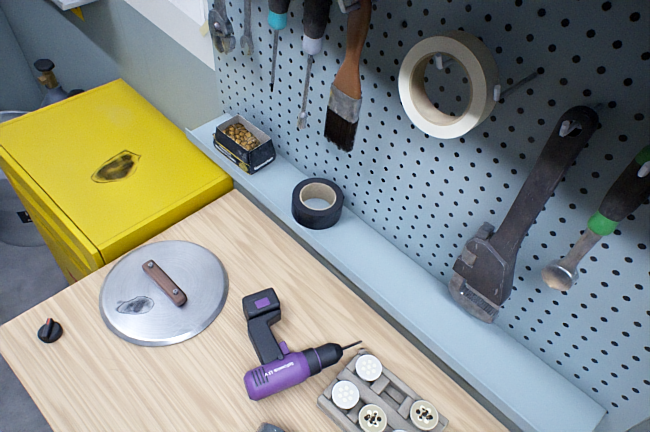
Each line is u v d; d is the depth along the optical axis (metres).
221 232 1.234
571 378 0.760
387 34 0.670
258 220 1.265
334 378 1.025
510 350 0.787
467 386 1.020
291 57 0.838
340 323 1.101
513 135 0.613
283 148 1.001
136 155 1.320
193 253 1.175
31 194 1.289
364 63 0.725
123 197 1.230
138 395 0.983
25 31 1.933
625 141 0.530
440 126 0.603
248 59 0.931
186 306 1.088
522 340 0.790
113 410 0.964
